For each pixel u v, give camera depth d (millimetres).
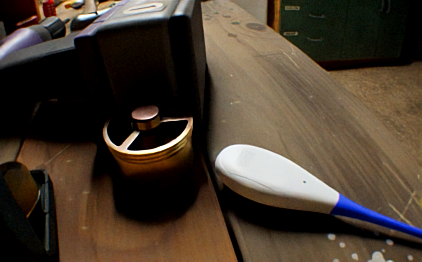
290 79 226
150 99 157
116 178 151
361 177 138
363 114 185
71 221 127
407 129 1503
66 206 135
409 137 1439
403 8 1830
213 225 124
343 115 185
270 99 205
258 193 120
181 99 164
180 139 128
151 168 130
